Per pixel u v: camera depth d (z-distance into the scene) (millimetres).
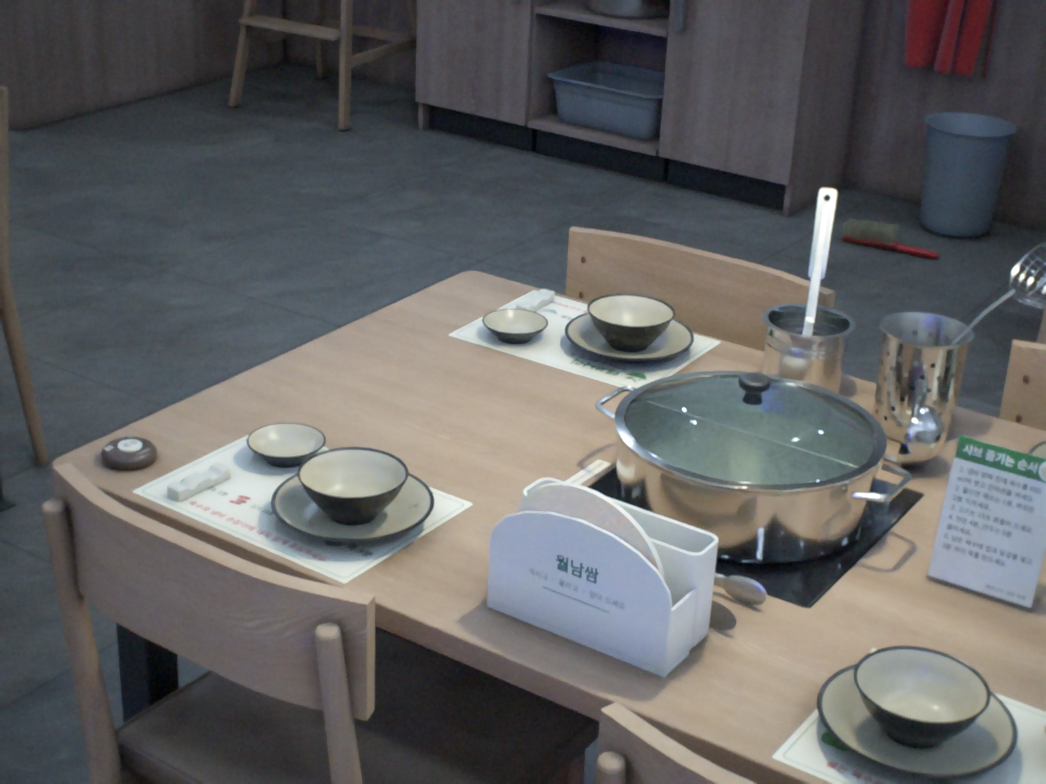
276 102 5963
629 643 1516
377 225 4805
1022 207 5049
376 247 4637
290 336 4039
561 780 1926
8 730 2583
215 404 1984
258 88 6127
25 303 4155
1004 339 4223
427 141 5601
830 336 1998
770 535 1674
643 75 5544
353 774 1549
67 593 1701
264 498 1778
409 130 5712
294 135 5596
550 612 1558
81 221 4725
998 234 4976
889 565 1708
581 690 1487
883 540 1755
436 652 1642
